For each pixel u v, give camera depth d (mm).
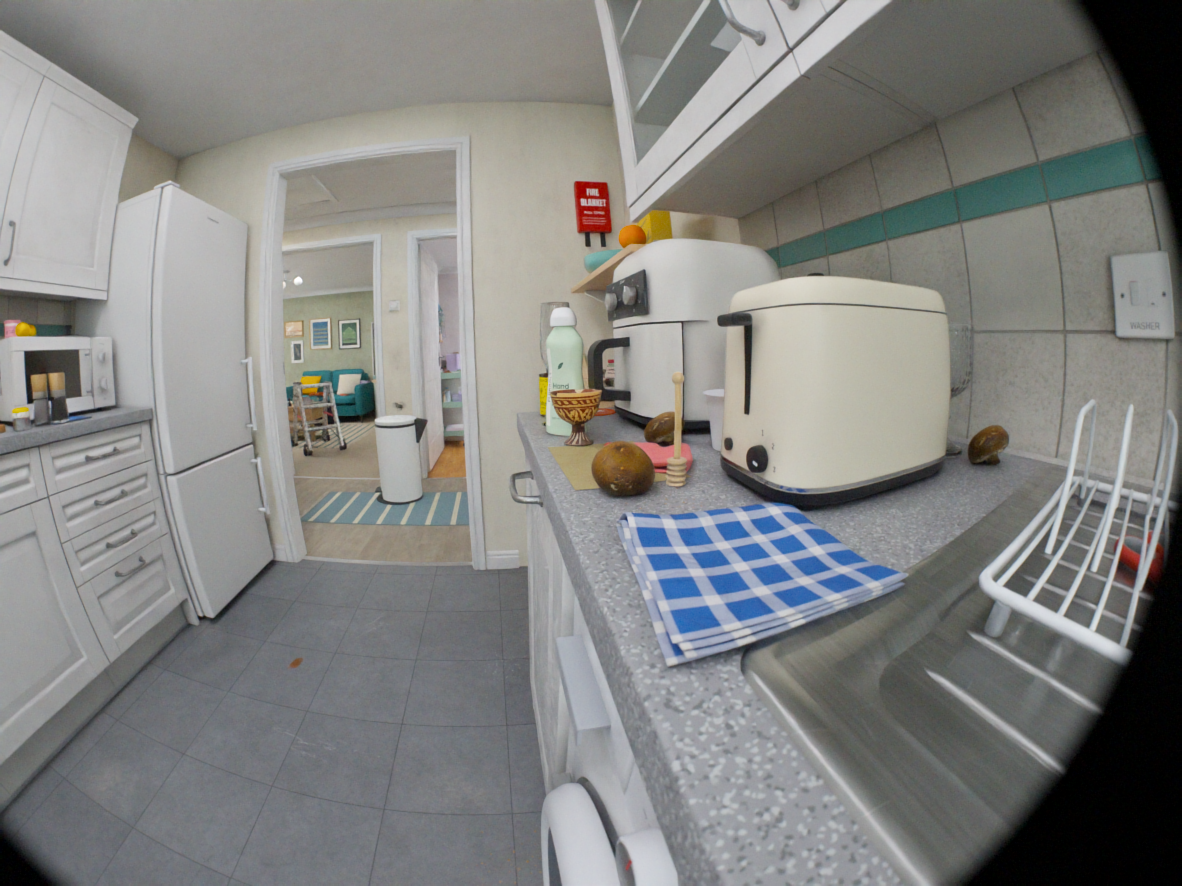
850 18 175
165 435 1082
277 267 1755
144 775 379
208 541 1226
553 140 1723
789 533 217
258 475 1751
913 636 96
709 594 173
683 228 1201
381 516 2463
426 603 1514
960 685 55
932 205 326
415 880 353
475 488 1785
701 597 171
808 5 212
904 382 236
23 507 471
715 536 236
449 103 1688
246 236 1611
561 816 217
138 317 1051
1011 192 184
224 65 1043
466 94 1620
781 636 130
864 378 238
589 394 529
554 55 1334
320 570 1723
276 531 1772
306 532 2147
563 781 336
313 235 3135
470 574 1767
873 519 212
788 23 250
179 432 1151
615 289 703
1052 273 148
